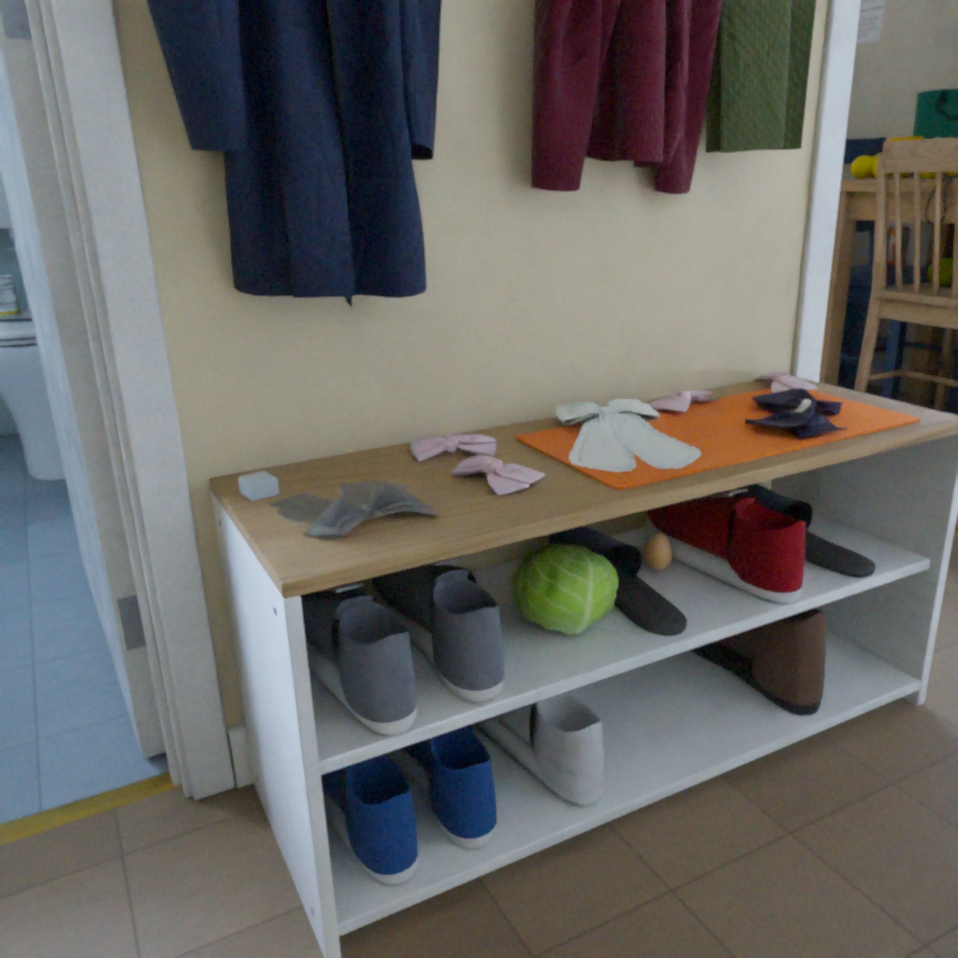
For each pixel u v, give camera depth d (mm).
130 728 1340
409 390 1159
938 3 2737
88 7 858
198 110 865
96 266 941
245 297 1024
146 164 934
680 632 1078
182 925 983
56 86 877
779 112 1206
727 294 1365
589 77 1052
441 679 989
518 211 1155
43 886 1045
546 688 982
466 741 1069
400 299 1114
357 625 959
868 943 932
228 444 1067
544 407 1268
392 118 915
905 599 1310
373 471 1053
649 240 1266
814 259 1410
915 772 1186
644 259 1272
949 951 919
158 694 1156
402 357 1140
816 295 1436
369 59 908
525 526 878
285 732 895
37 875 1062
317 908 918
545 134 1062
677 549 1265
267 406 1075
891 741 1251
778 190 1350
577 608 1023
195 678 1124
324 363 1093
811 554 1256
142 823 1141
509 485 966
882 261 2335
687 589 1193
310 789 850
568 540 1238
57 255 1014
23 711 1393
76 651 1565
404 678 889
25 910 1011
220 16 823
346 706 938
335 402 1115
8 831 1130
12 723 1363
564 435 1155
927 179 2281
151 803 1177
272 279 986
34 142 971
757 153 1310
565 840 1087
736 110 1185
